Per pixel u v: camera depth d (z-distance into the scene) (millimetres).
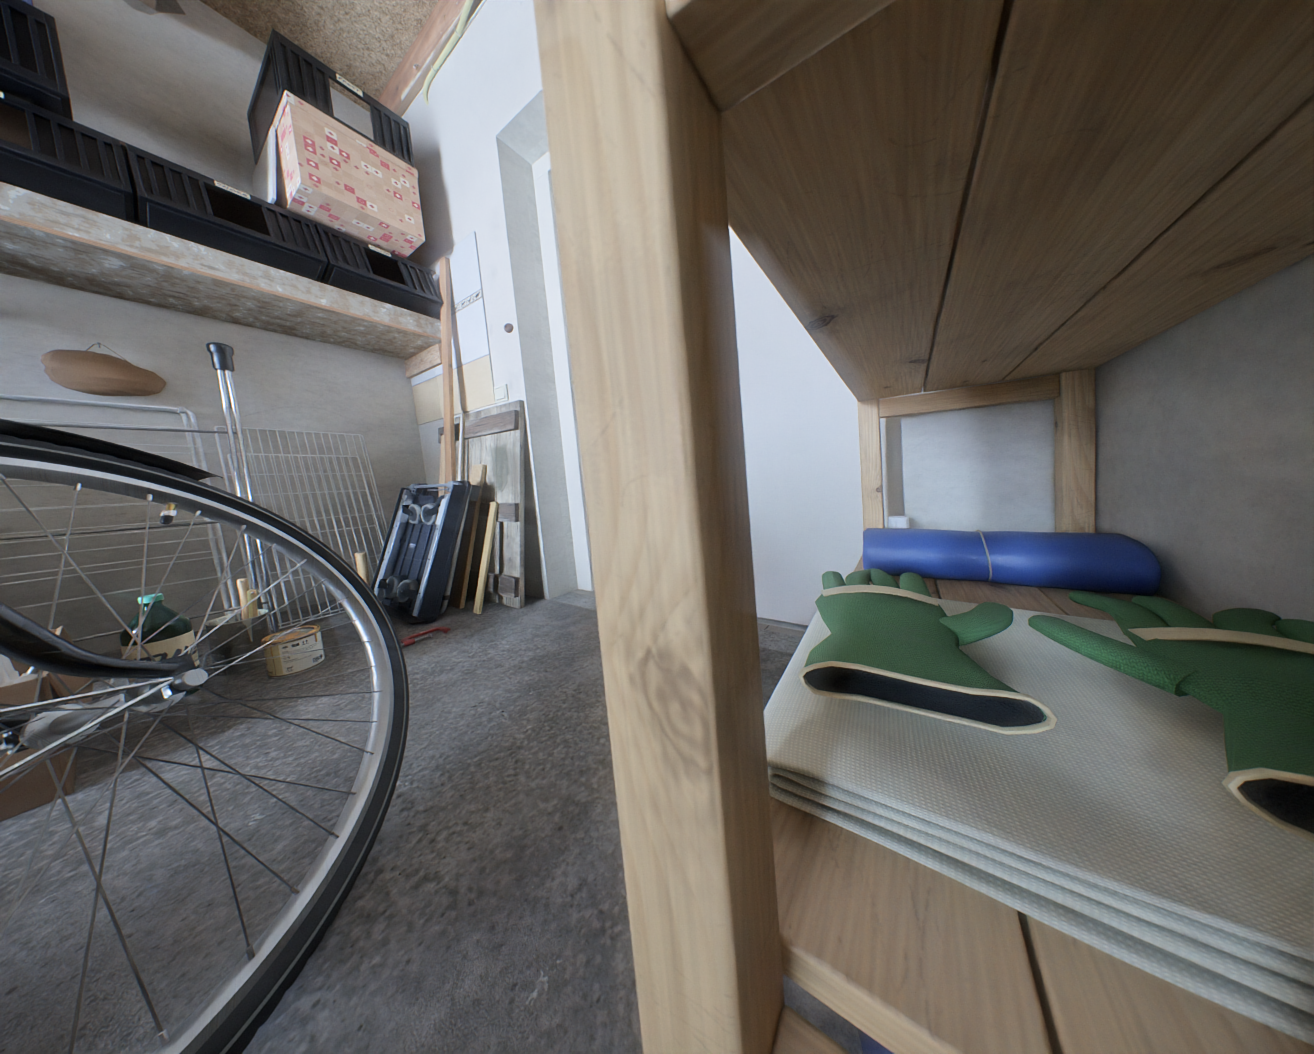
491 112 1196
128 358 1083
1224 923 99
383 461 1604
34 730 284
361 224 1200
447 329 1395
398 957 324
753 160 141
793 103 120
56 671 262
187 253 949
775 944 108
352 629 1119
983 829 128
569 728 617
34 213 782
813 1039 103
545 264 1332
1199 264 236
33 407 963
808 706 198
